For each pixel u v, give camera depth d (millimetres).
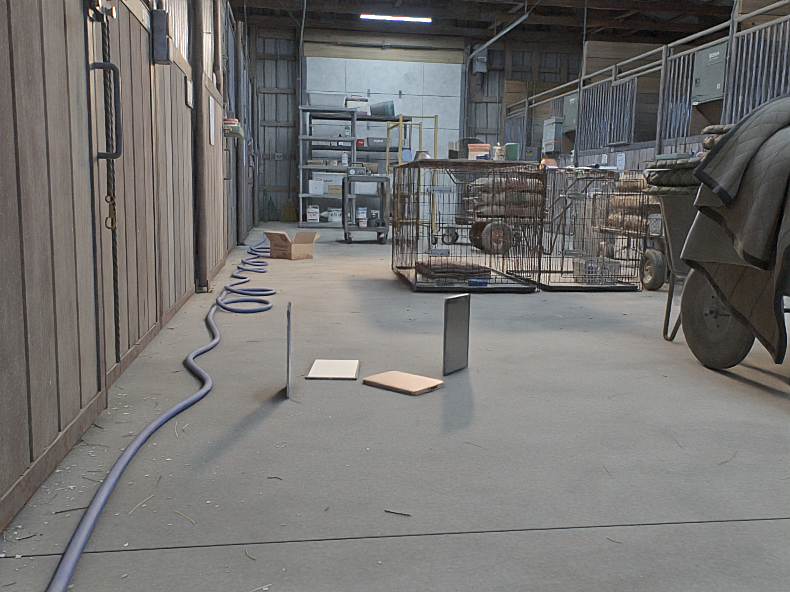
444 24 13769
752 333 2381
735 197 2385
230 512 1344
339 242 8543
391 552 1208
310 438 1753
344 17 13819
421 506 1387
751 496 1472
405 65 13878
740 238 2298
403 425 1866
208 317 3248
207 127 4287
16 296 1247
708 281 2534
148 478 1494
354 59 13724
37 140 1354
